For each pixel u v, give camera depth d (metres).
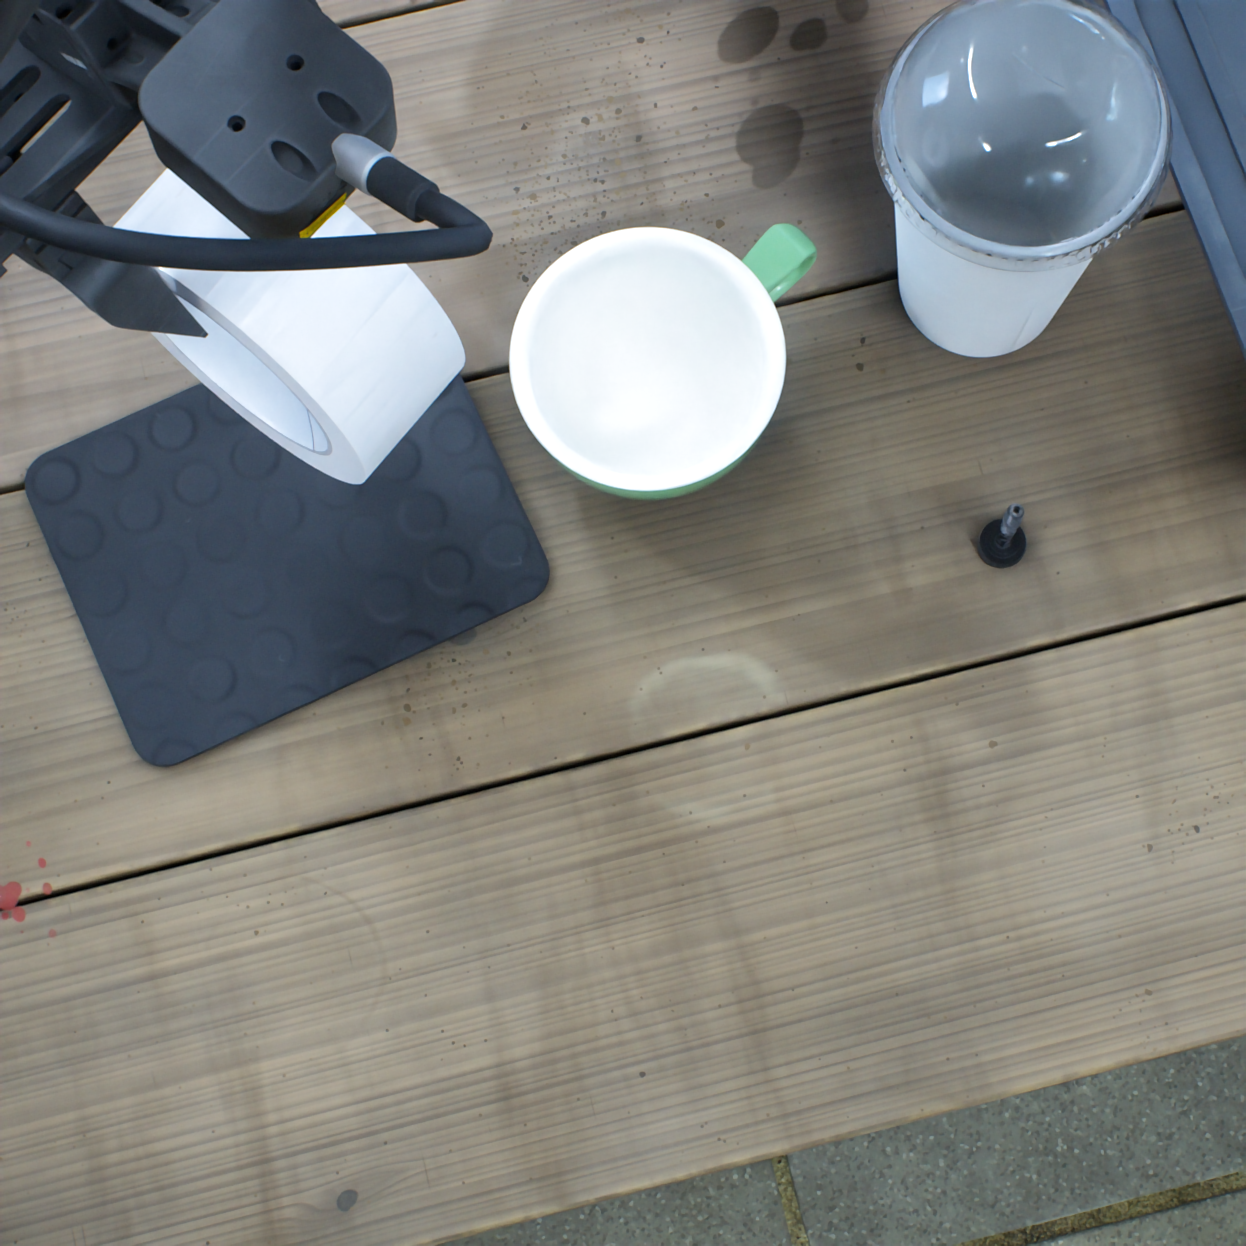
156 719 0.836
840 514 0.855
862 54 0.894
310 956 0.821
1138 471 0.858
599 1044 0.814
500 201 0.881
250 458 0.856
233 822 0.832
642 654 0.844
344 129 0.540
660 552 0.852
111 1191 0.804
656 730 0.838
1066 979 0.818
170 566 0.848
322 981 0.819
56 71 0.602
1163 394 0.864
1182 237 0.877
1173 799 0.831
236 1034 0.815
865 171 0.883
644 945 0.821
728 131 0.887
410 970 0.820
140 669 0.840
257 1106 0.810
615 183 0.883
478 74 0.893
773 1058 0.812
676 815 0.831
